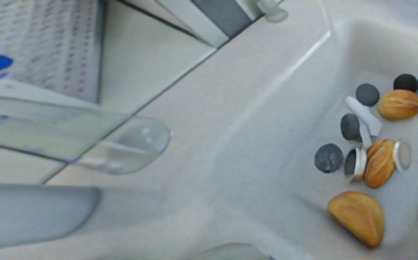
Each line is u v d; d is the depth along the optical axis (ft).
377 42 1.524
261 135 1.102
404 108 1.473
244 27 1.284
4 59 0.740
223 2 1.079
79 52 1.051
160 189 0.785
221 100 0.986
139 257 0.682
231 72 1.071
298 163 1.485
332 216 1.147
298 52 1.144
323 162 1.362
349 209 1.091
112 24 1.223
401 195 1.404
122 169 0.770
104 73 1.046
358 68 1.808
